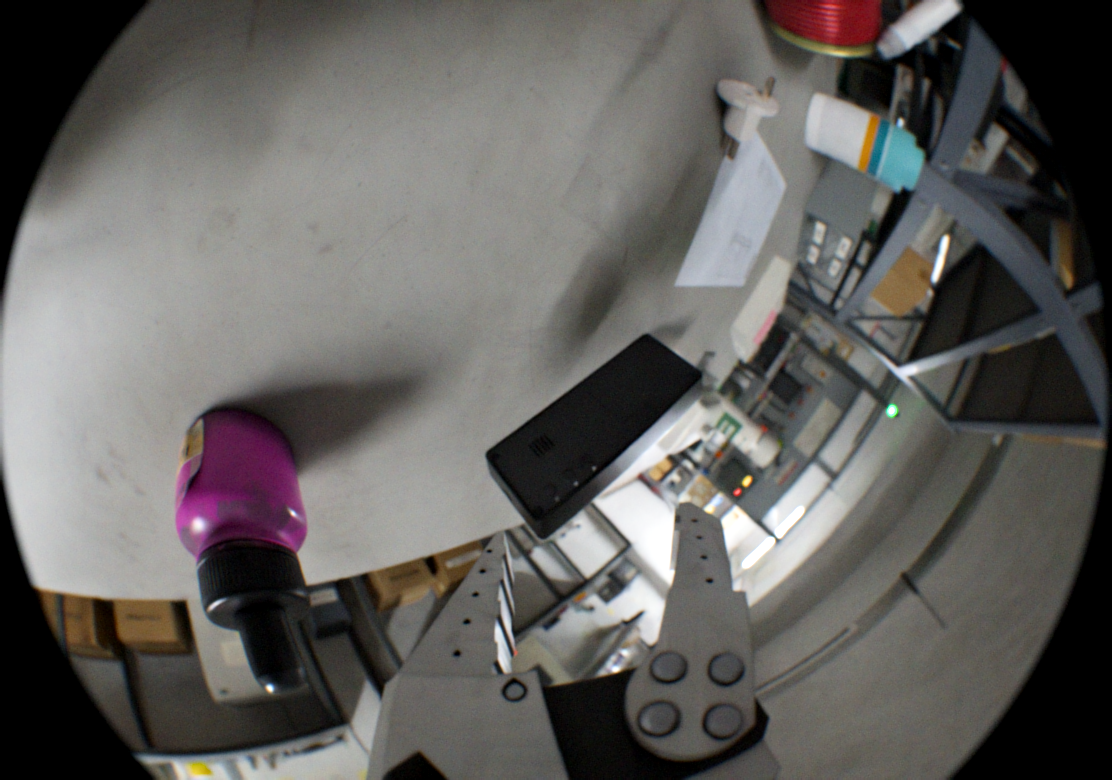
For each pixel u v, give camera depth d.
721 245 0.234
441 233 0.092
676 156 0.134
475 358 0.139
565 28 0.060
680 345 0.313
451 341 0.124
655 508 5.087
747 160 0.177
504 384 0.164
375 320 0.095
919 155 0.110
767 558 4.377
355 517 0.145
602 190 0.122
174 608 0.425
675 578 0.066
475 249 0.104
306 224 0.061
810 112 0.185
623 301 0.189
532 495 0.173
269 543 0.056
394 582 1.375
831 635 1.508
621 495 4.881
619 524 3.865
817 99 0.170
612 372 0.218
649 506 5.041
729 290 0.322
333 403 0.101
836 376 2.460
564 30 0.061
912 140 0.105
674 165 0.137
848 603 1.643
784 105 0.158
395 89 0.052
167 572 0.057
